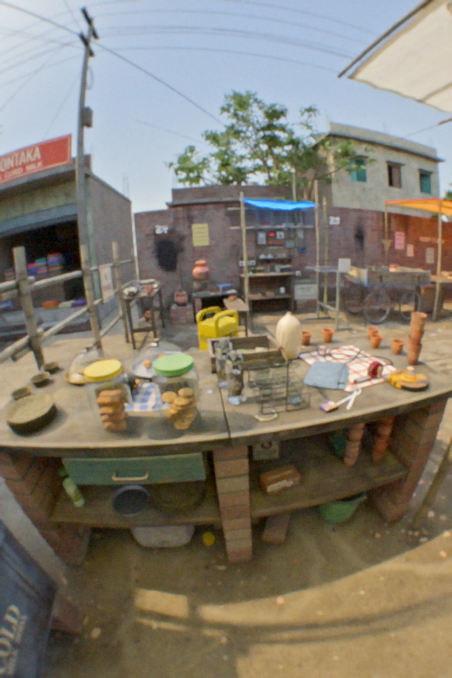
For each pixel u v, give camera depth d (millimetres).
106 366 757
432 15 496
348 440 1094
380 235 5791
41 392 1011
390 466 1095
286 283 5737
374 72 1108
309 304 5656
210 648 661
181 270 5433
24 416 768
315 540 1165
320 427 802
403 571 883
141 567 1030
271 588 934
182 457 759
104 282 3323
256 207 5086
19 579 477
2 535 499
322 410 849
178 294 5142
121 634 677
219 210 5179
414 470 1050
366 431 1365
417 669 414
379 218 5663
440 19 502
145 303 5522
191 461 768
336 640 646
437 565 848
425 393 871
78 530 1059
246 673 552
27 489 782
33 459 882
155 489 1008
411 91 1199
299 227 5356
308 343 1402
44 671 401
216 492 1064
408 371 995
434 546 955
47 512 863
